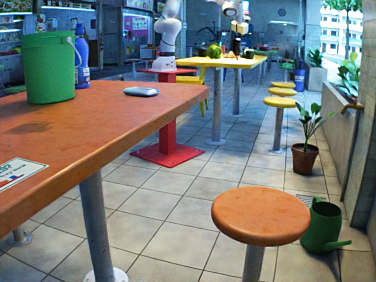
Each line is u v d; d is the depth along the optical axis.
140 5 11.523
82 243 1.384
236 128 3.282
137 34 13.460
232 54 3.079
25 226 1.475
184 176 2.132
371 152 1.349
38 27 6.788
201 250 1.367
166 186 1.984
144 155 2.470
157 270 1.233
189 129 3.226
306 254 1.309
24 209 0.321
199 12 15.483
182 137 2.966
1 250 1.254
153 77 7.548
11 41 6.581
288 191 1.913
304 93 5.685
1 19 6.059
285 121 3.603
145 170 2.220
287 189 1.940
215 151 2.608
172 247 1.387
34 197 0.337
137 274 1.204
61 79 0.811
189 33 16.011
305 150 2.147
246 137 2.986
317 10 7.176
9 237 1.357
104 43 10.999
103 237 1.043
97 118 0.649
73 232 1.465
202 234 1.488
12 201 0.306
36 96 0.800
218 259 1.305
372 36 1.314
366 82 1.455
